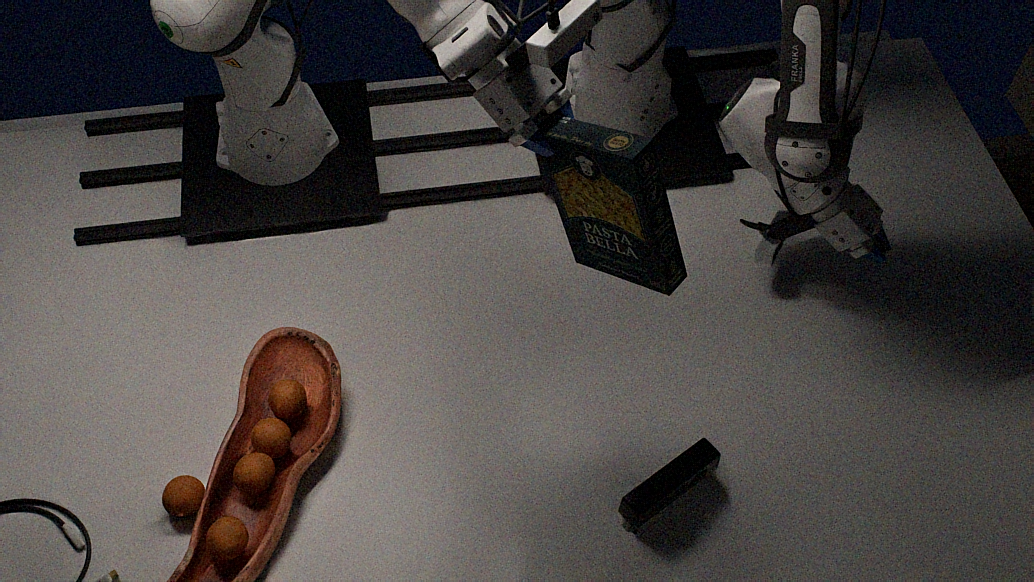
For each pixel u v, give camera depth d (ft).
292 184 5.440
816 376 4.903
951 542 4.432
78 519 4.422
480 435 4.699
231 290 5.147
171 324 5.026
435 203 5.473
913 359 4.965
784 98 4.145
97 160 5.637
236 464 4.420
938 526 4.474
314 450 4.494
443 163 5.658
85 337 4.976
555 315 5.086
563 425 4.734
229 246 5.307
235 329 5.014
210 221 5.288
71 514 4.433
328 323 5.041
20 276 5.180
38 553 4.351
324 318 5.058
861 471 4.620
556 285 5.191
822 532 4.451
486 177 5.603
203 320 5.042
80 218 5.401
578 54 6.008
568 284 5.196
